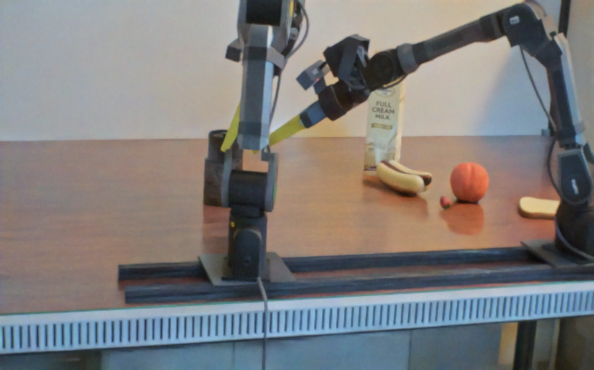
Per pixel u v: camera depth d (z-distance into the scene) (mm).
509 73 2813
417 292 1712
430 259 1832
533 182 2403
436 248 1920
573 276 1808
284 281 1641
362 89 1955
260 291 1646
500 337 3159
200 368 2892
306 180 2305
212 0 2534
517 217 2135
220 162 2064
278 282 1638
